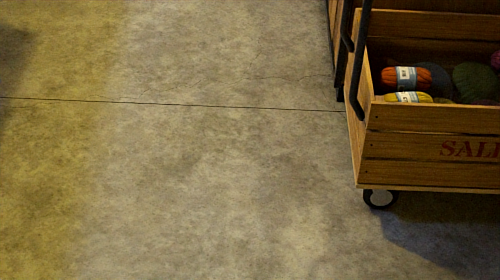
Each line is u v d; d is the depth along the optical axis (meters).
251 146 2.554
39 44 2.894
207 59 2.876
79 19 3.020
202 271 2.182
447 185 2.249
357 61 2.057
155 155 2.503
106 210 2.326
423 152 2.174
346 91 2.511
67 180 2.406
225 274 2.178
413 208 2.391
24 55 2.842
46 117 2.608
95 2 3.108
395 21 2.410
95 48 2.892
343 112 2.698
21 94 2.686
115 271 2.167
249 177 2.453
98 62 2.833
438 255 2.263
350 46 2.390
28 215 2.297
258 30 3.023
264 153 2.534
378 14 2.395
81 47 2.892
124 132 2.573
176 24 3.026
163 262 2.198
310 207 2.374
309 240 2.281
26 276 2.140
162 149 2.524
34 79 2.747
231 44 2.949
